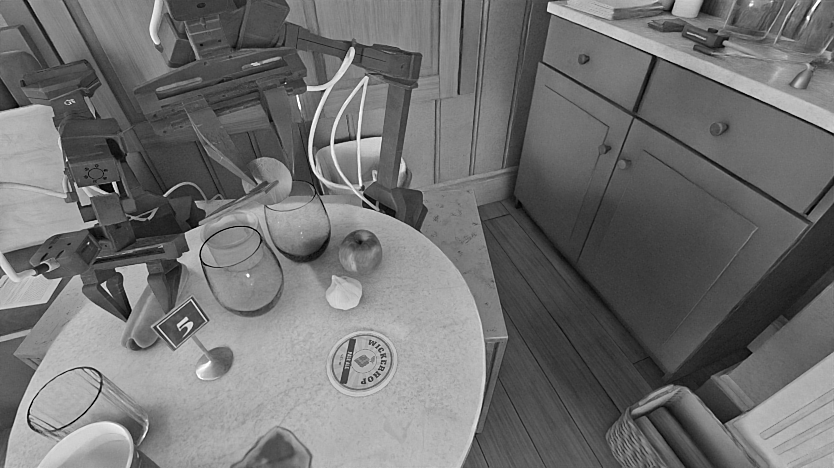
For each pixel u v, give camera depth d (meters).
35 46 0.908
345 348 0.485
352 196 1.054
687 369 1.155
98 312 0.532
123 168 0.724
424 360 0.474
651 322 1.151
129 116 1.100
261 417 0.424
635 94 1.014
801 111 0.668
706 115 0.844
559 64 1.272
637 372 1.222
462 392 0.443
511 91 1.529
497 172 1.786
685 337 1.046
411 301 0.542
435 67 1.331
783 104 0.693
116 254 0.444
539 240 1.686
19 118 0.858
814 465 0.779
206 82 0.344
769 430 0.857
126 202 0.449
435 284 0.564
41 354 0.703
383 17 1.159
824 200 0.682
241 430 0.413
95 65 0.981
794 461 0.814
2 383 0.982
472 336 0.498
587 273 1.406
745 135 0.775
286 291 0.558
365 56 0.550
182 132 1.171
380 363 0.469
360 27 1.155
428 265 0.592
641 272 1.144
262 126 1.247
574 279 1.518
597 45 1.095
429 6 1.183
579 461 1.035
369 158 1.407
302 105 1.247
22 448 0.396
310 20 1.104
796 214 0.725
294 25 0.450
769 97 0.713
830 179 0.653
